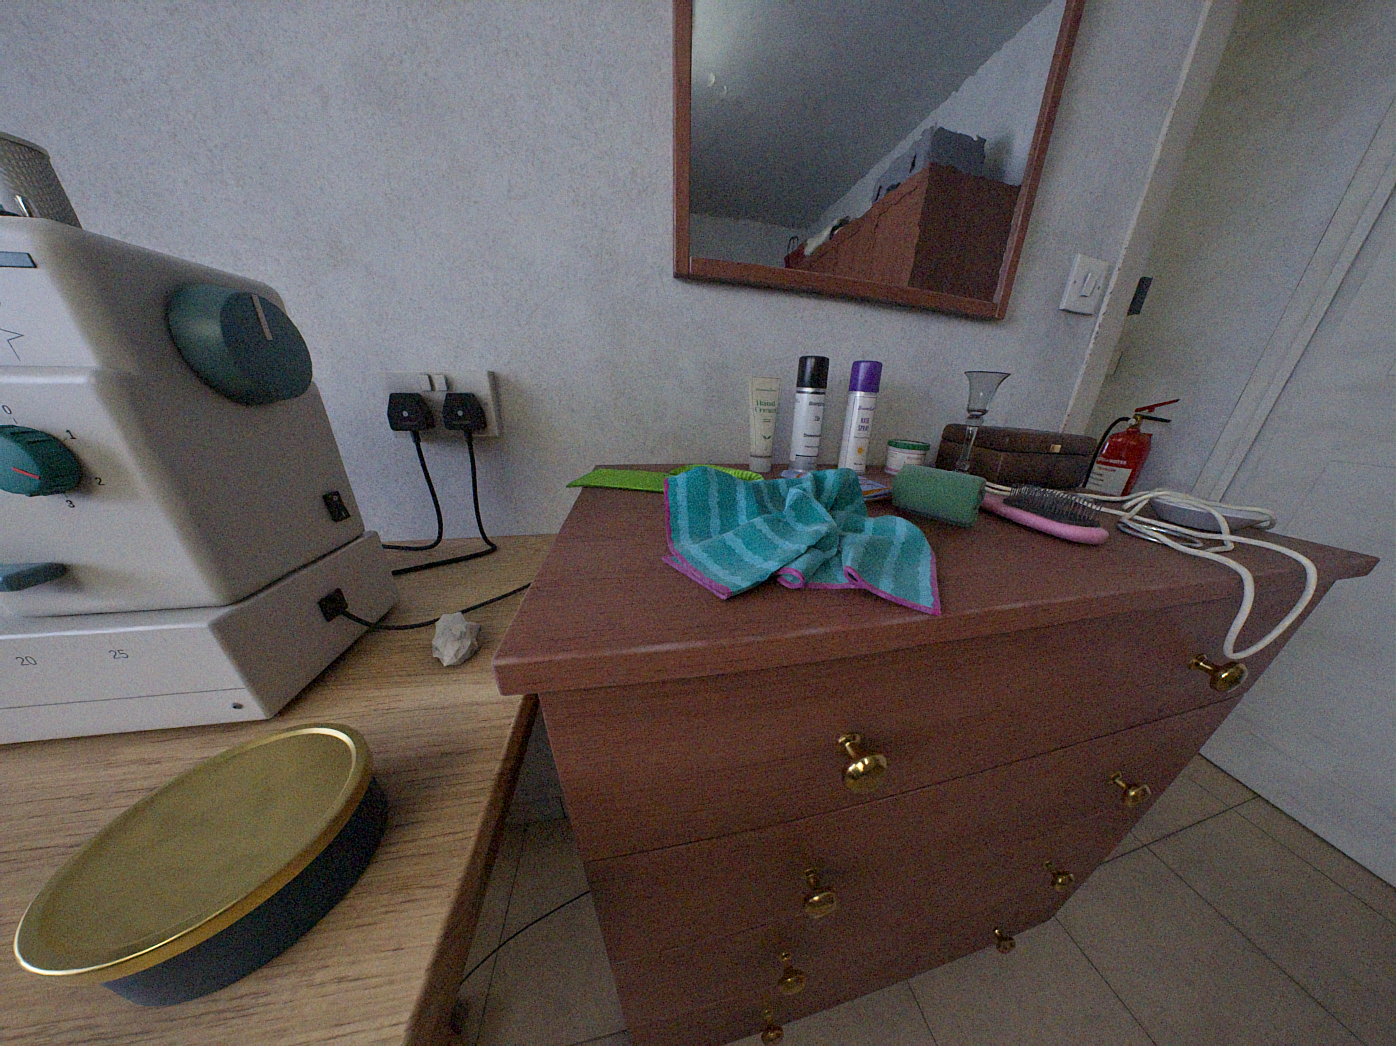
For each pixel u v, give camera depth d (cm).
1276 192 98.2
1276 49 95.2
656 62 40.3
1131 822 51.4
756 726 22.5
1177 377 123.4
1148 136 54.7
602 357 52.0
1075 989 61.4
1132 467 129.8
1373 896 72.8
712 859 28.0
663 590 22.0
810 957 42.6
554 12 36.8
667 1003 39.3
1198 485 109.5
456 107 38.2
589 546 27.6
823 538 25.5
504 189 42.1
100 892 11.9
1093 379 70.1
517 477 56.0
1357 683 78.9
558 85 39.4
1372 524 76.8
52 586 18.7
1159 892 74.8
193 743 22.0
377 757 22.3
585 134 41.7
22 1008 11.7
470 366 48.8
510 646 16.6
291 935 13.9
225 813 14.7
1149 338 130.2
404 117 37.6
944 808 33.4
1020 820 39.6
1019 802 37.3
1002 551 30.0
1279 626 30.2
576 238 45.7
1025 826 40.8
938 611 20.3
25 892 14.6
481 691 28.2
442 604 39.2
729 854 28.2
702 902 30.6
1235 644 34.8
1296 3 91.1
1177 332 122.4
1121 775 41.8
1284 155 96.1
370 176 38.9
